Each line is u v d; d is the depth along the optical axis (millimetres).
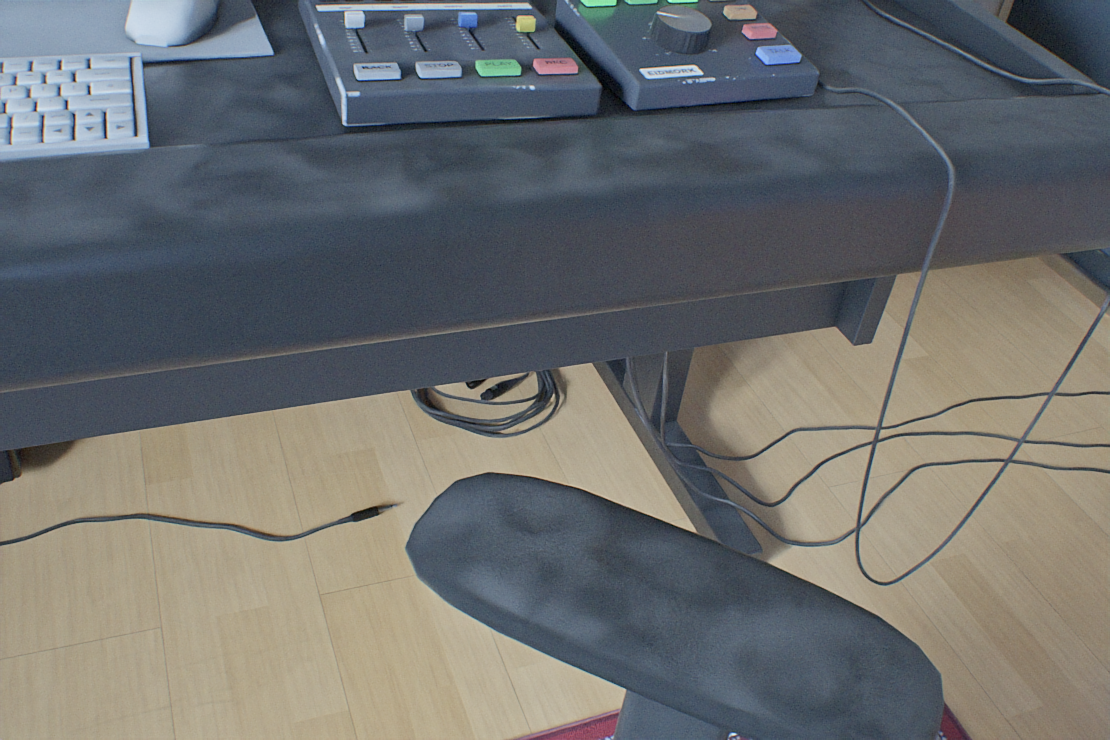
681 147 697
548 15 938
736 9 874
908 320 801
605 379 1713
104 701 1174
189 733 1157
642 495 1540
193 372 989
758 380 1792
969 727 1281
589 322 1135
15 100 664
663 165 673
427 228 606
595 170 657
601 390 1722
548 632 475
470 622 1324
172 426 1539
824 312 1265
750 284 728
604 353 1173
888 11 1069
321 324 616
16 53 748
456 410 1641
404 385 1095
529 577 493
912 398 1803
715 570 508
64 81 691
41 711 1154
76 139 645
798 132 739
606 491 1538
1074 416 1817
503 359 1123
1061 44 2151
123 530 1374
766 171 690
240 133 696
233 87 750
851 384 1814
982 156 753
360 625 1301
